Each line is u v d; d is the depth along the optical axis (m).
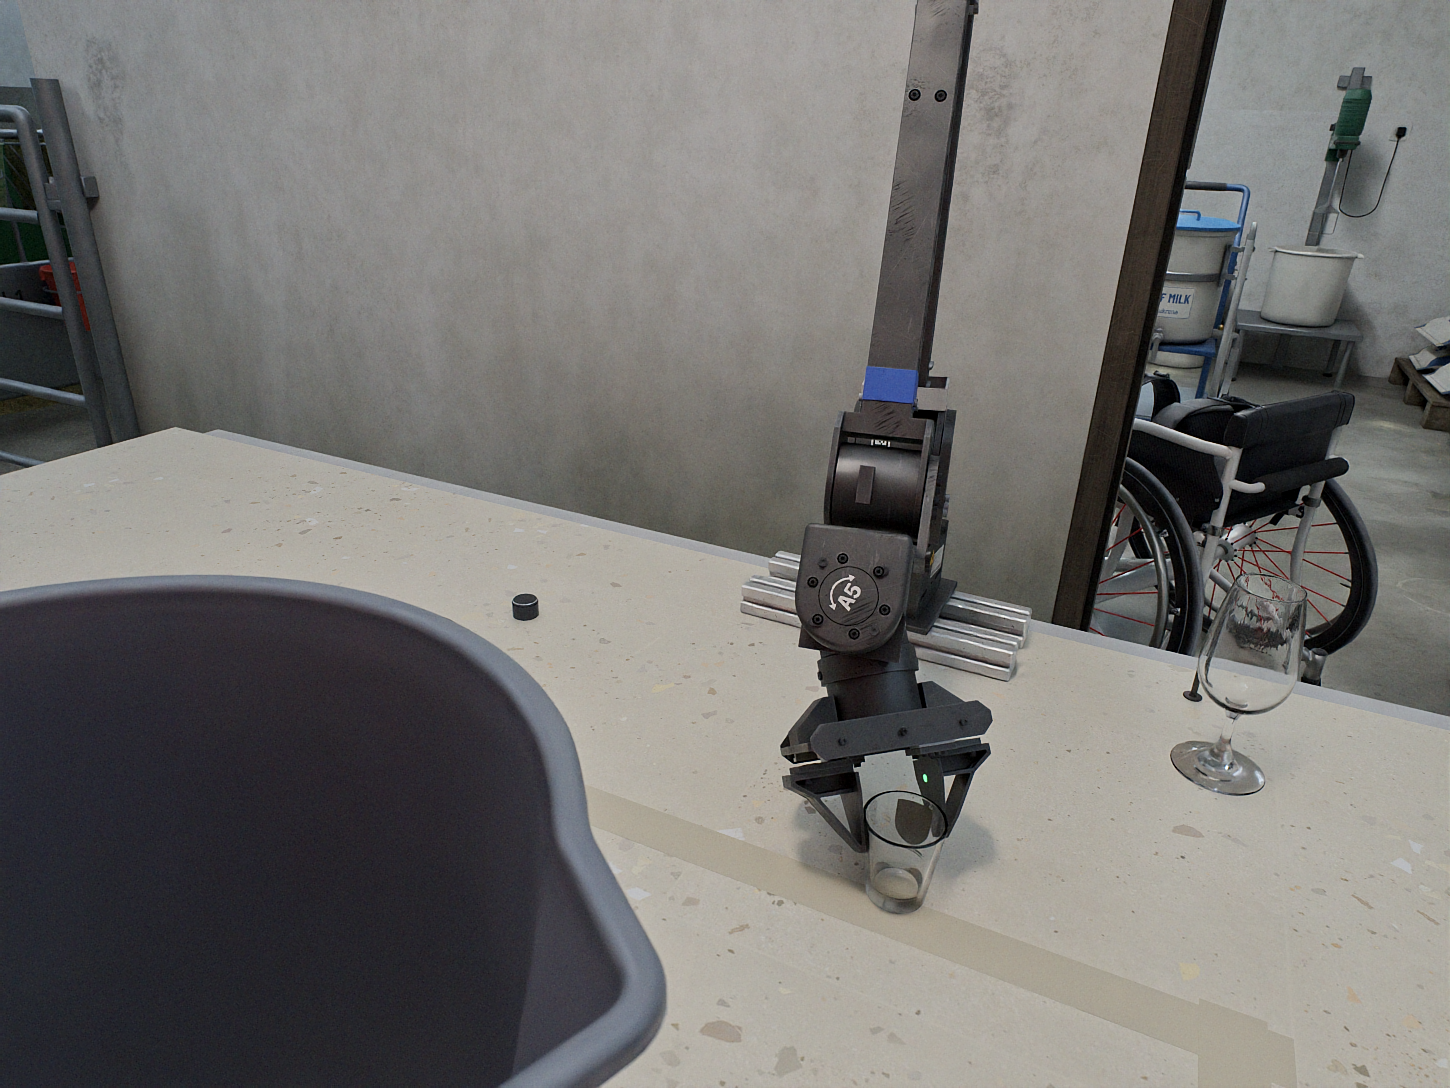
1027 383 1.319
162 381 2.113
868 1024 0.505
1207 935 0.569
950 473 1.414
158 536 1.037
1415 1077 0.487
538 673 0.809
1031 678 0.828
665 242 1.474
